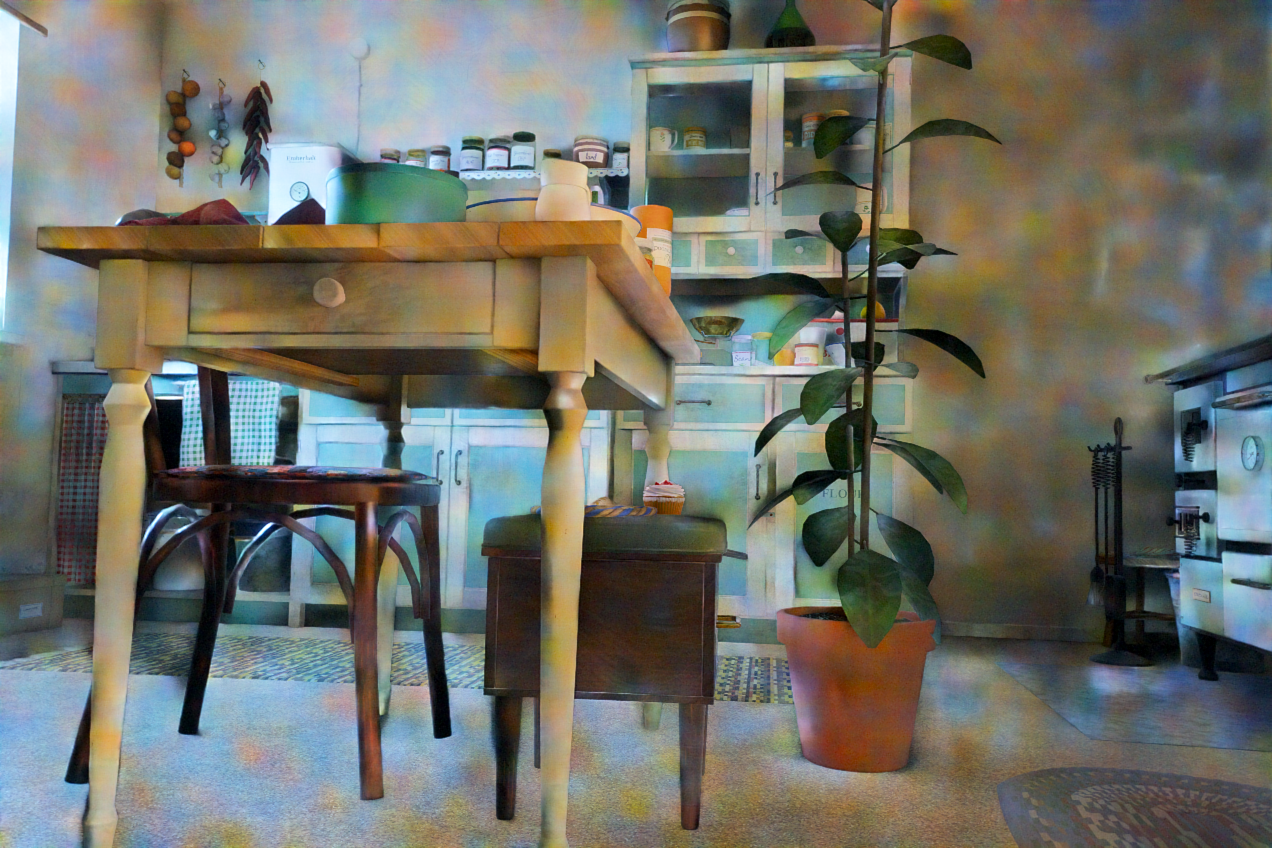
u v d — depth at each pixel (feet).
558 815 3.878
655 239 6.332
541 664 3.933
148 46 13.559
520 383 6.996
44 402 11.748
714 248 11.505
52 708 7.015
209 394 6.062
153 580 11.787
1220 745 6.692
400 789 5.231
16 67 11.333
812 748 5.888
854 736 5.731
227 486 5.051
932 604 5.999
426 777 5.456
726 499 10.736
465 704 7.335
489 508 10.913
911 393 10.516
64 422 11.742
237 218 4.463
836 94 12.455
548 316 3.965
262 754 5.875
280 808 4.897
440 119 13.213
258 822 4.690
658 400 6.393
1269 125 11.762
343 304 4.121
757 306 12.416
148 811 4.833
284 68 13.574
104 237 4.088
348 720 6.764
